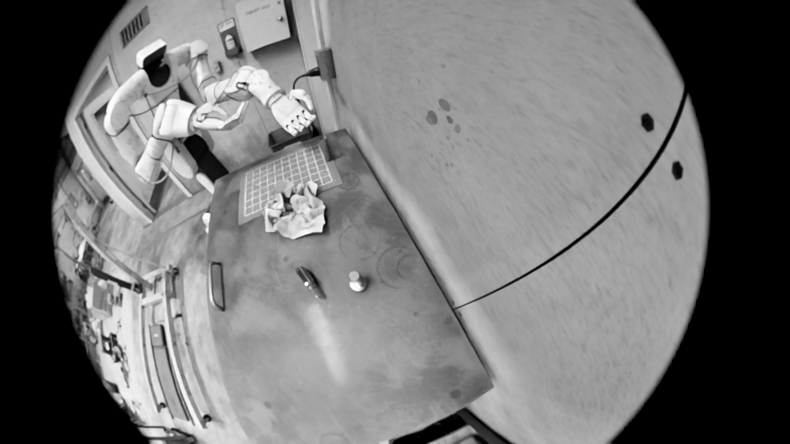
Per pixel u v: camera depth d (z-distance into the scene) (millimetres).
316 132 2032
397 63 216
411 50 178
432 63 161
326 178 510
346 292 350
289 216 432
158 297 882
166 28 408
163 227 1498
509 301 179
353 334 305
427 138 235
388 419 209
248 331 296
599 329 66
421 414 211
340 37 360
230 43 887
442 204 263
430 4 113
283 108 472
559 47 53
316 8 403
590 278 80
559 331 109
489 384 228
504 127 123
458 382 241
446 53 137
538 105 88
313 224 422
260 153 1894
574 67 52
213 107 318
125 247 1295
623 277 52
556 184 98
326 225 434
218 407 585
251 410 193
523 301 156
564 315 104
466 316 301
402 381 252
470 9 87
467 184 196
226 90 431
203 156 667
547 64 67
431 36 140
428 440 526
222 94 433
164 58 280
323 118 1727
